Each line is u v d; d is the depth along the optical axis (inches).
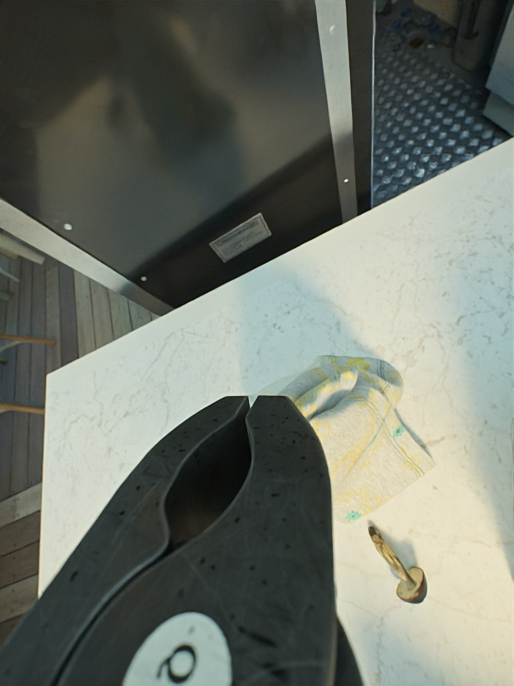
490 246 14.09
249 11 10.86
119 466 17.60
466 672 9.87
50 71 10.38
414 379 13.39
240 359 17.02
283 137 15.48
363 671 10.79
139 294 21.79
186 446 3.82
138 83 11.52
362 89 14.71
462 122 51.61
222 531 2.64
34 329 77.54
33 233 15.03
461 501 11.38
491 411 11.97
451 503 11.47
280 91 13.54
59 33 9.70
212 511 4.28
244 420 5.18
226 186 16.79
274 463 3.36
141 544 2.61
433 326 13.84
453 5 60.38
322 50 12.69
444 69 56.89
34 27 9.41
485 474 11.39
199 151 14.58
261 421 4.33
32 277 86.75
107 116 12.07
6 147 11.77
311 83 13.71
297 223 21.43
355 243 16.80
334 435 7.32
